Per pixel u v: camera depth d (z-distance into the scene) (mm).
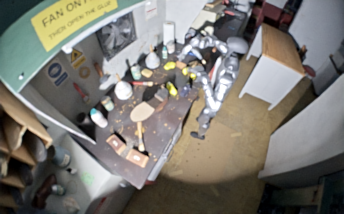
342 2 1088
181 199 1339
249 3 2317
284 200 1088
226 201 1349
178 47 1294
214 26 1325
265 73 1621
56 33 166
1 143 181
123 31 875
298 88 2514
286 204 1020
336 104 743
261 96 1944
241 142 1766
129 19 794
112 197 789
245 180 1492
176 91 993
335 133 669
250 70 2598
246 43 703
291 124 1388
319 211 537
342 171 616
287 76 1490
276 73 1536
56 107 563
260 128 1904
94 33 611
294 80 1477
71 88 625
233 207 1310
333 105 779
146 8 873
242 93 2072
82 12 195
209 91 876
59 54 471
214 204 1327
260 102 2172
